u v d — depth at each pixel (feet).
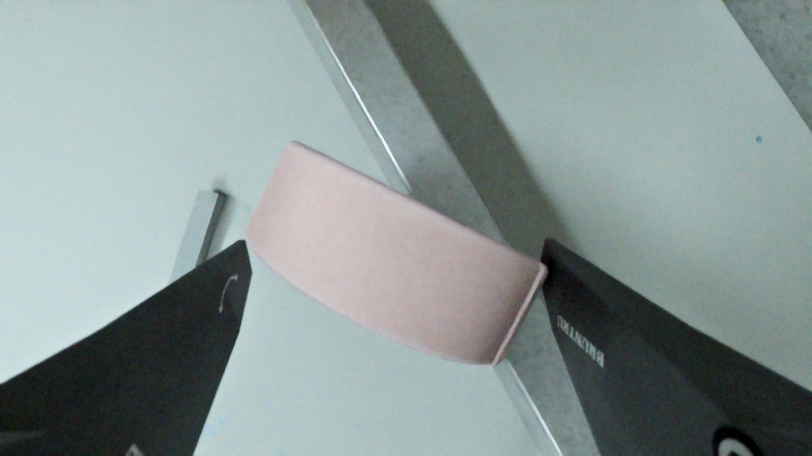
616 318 0.259
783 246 0.728
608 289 0.282
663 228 0.731
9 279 0.718
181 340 0.266
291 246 0.278
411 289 0.262
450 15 0.768
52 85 0.752
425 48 0.762
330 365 0.705
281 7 0.769
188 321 0.271
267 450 0.691
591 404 0.295
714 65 0.761
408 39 0.763
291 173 0.297
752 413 0.190
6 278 0.718
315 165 0.282
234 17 0.766
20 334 0.709
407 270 0.261
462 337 0.279
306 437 0.693
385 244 0.260
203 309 0.287
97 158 0.739
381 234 0.260
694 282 0.722
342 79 0.564
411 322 0.265
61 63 0.756
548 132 0.747
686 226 0.731
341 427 0.695
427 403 0.700
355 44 0.549
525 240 0.728
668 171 0.741
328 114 0.749
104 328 0.245
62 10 0.766
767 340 0.712
